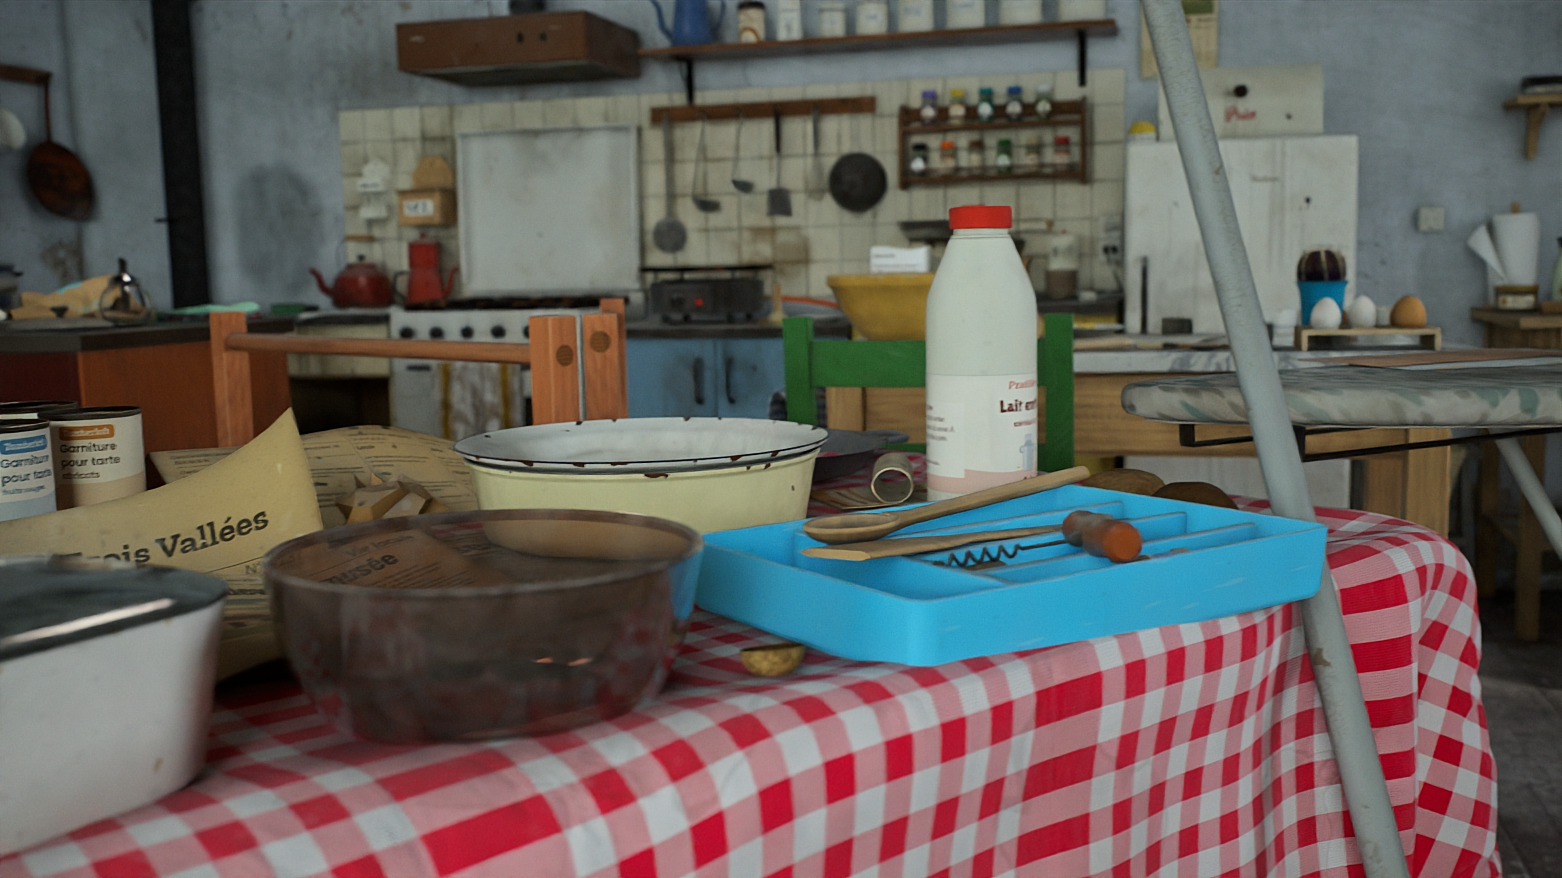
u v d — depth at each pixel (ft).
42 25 16.561
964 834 2.375
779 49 14.293
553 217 15.396
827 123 14.713
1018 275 3.753
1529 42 13.010
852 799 2.159
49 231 16.690
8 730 1.694
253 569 3.130
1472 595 3.450
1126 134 13.993
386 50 15.884
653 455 4.138
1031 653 2.468
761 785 2.055
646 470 3.313
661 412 13.609
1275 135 12.219
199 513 3.181
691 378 13.490
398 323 14.137
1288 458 3.064
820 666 2.470
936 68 14.378
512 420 13.736
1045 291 14.362
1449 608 3.395
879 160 14.624
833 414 8.007
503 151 15.475
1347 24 13.366
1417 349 7.201
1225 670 2.772
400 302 16.200
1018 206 14.327
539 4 14.669
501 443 3.902
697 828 1.992
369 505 3.342
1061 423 6.037
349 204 16.211
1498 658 11.430
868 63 14.547
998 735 2.365
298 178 16.352
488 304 14.155
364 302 15.527
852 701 2.212
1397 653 3.179
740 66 14.885
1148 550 2.874
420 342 5.775
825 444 5.180
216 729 2.243
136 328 8.714
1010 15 13.606
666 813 1.975
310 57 16.130
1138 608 2.617
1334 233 11.757
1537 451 11.666
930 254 9.248
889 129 14.559
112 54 16.768
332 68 16.080
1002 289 3.714
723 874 2.028
